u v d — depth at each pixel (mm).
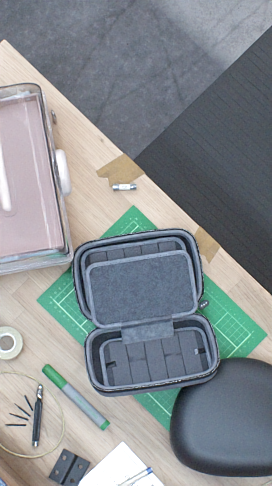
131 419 1862
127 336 1853
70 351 1879
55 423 1861
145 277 1846
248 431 1790
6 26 2903
